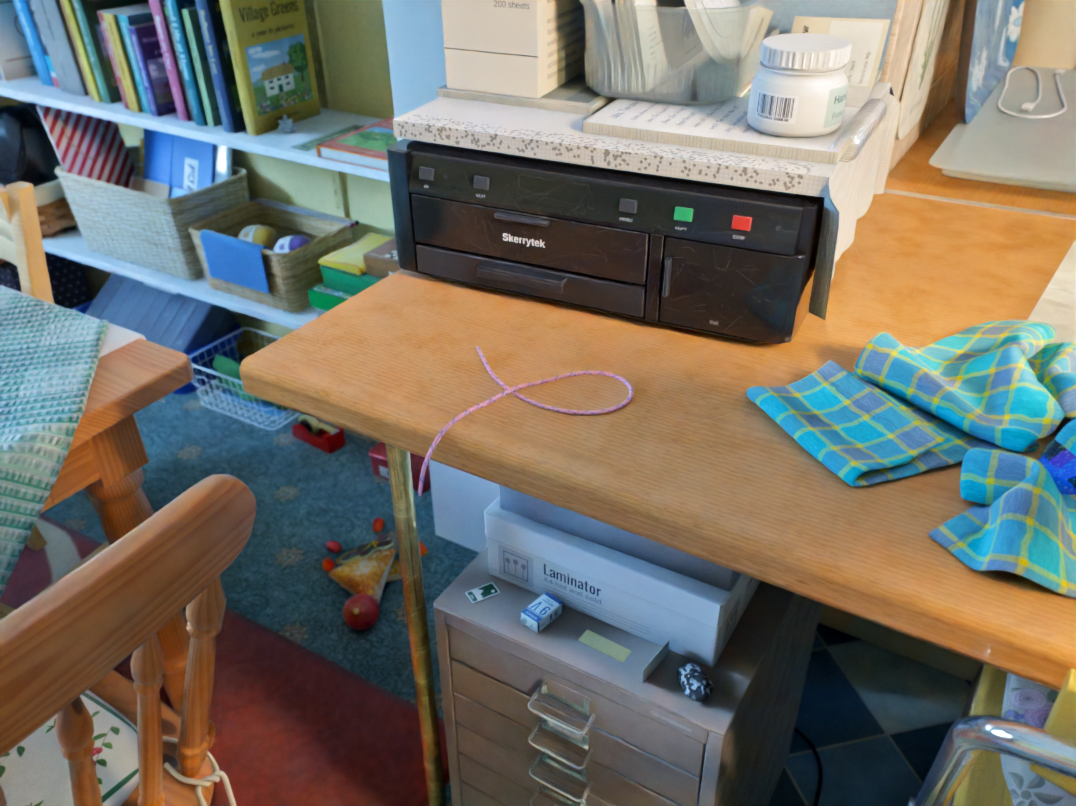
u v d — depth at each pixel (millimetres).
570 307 970
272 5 1845
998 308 955
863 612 634
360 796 1485
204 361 2535
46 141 2441
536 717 1050
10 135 2410
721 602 907
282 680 1682
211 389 2561
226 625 1797
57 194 2444
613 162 872
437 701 1651
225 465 2260
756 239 825
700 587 925
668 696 930
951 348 872
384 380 847
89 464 1173
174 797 1003
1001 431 728
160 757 878
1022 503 621
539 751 1082
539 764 1102
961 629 600
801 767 1536
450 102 1013
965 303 966
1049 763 543
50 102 2125
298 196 2277
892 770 1532
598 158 877
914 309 956
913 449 727
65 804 959
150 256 2273
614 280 987
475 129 927
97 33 2022
